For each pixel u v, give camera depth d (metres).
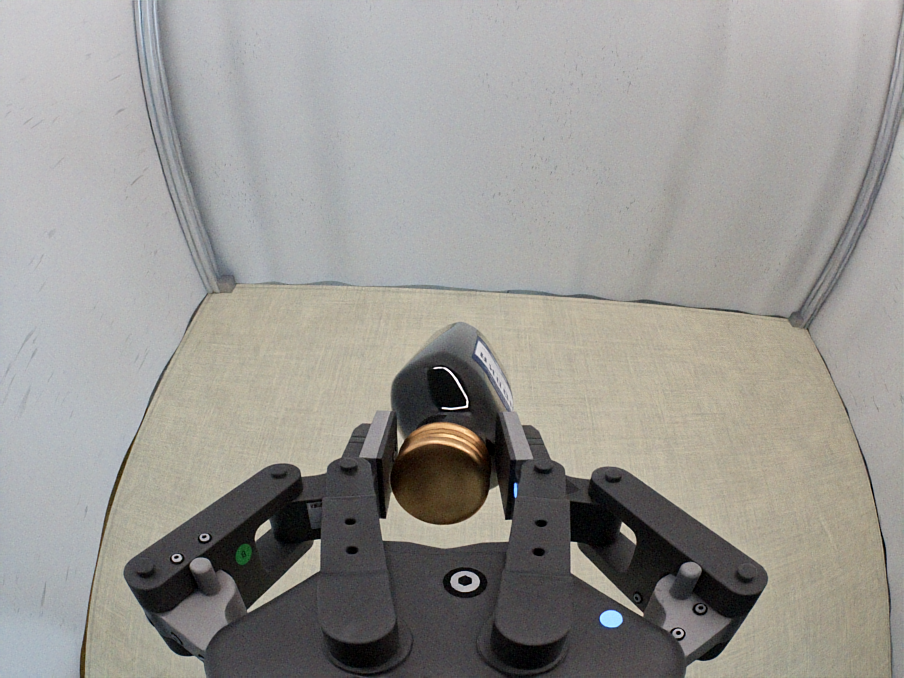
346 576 0.062
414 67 0.501
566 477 0.114
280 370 0.651
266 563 0.093
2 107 0.172
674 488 0.527
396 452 0.152
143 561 0.060
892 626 0.243
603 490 0.099
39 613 0.222
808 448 0.554
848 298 0.611
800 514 0.472
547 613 0.054
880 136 0.390
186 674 0.316
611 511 0.096
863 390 0.557
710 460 0.555
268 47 0.461
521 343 0.706
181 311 0.689
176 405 0.591
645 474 0.545
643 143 0.557
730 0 0.346
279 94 0.521
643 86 0.491
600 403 0.628
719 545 0.072
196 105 0.512
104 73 0.343
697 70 0.447
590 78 0.494
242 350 0.676
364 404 0.616
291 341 0.693
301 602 0.063
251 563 0.084
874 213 0.494
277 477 0.101
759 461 0.547
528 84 0.509
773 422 0.597
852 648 0.264
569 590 0.058
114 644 0.308
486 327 0.729
